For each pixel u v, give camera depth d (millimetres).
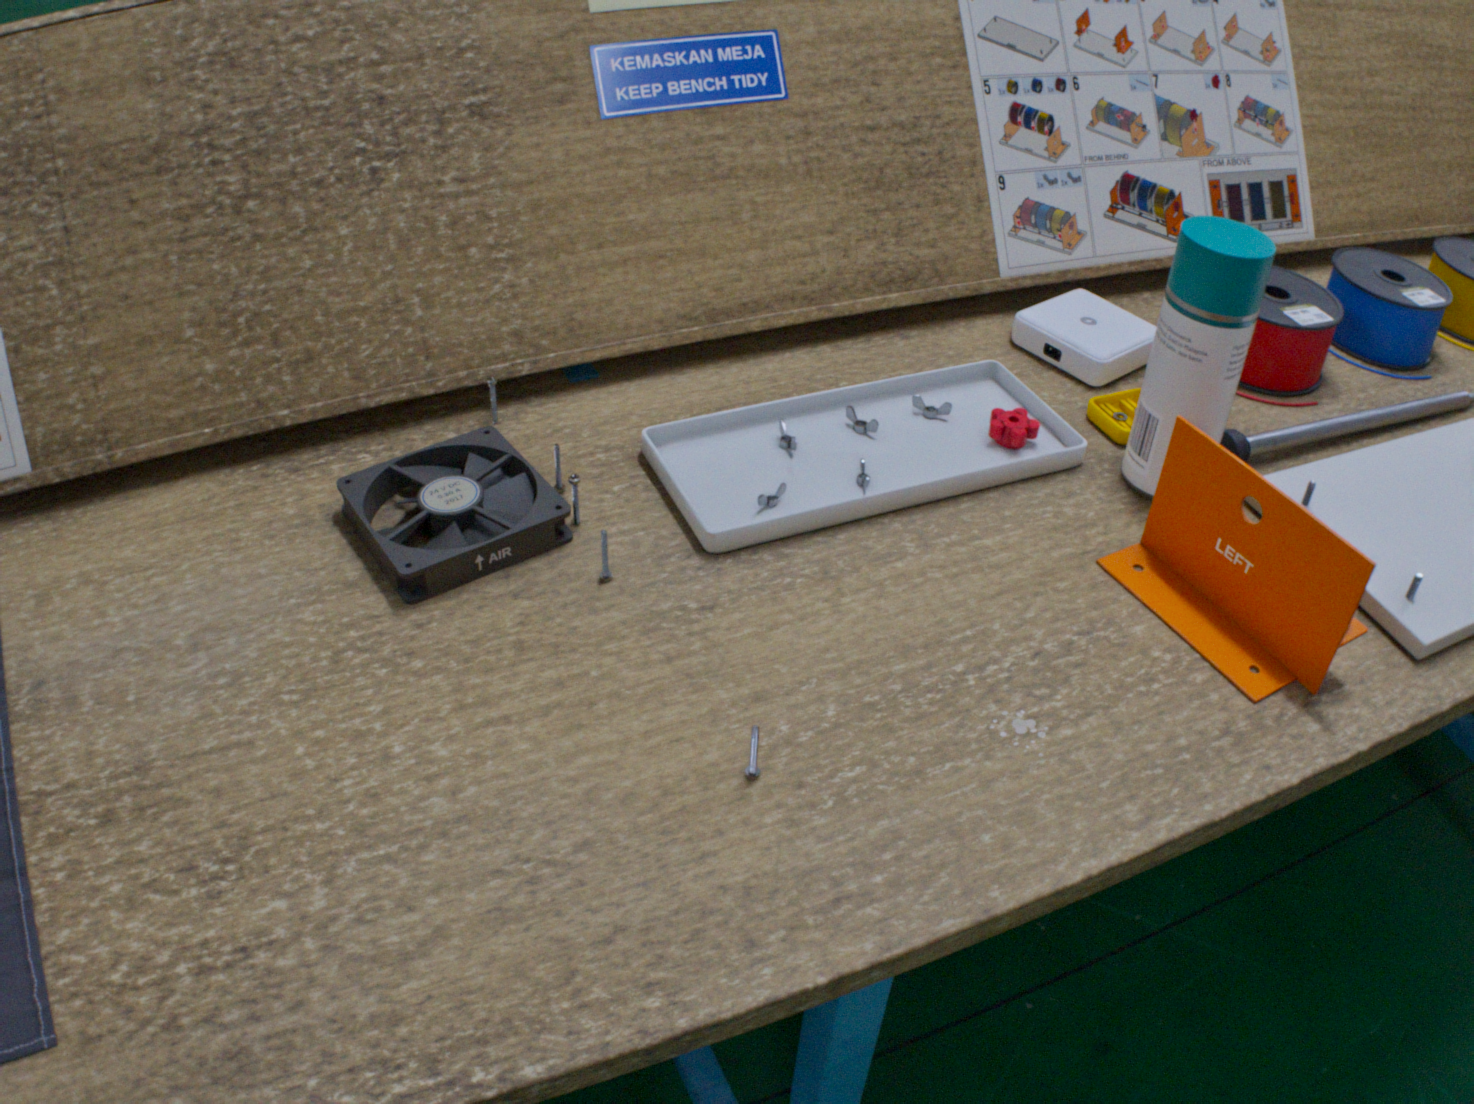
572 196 898
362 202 840
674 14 898
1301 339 936
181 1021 506
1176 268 748
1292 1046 1350
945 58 990
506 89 862
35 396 776
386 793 619
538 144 880
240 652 693
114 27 745
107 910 548
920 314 1041
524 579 754
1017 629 735
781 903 578
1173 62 1079
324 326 848
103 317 785
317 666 688
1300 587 684
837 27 949
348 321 854
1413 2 1195
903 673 703
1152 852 610
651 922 567
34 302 763
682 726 665
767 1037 1365
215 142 791
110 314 786
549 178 888
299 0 791
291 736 645
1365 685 705
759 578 763
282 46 794
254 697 666
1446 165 1253
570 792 626
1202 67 1093
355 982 531
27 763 615
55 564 748
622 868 591
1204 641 728
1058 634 733
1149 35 1063
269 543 772
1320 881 1545
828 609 743
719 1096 1143
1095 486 854
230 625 711
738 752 652
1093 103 1053
